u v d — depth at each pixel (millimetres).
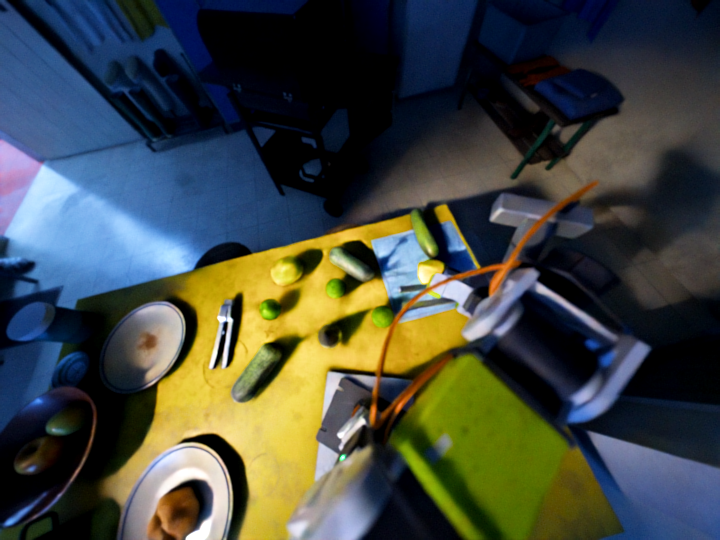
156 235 1731
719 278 1086
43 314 522
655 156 1193
